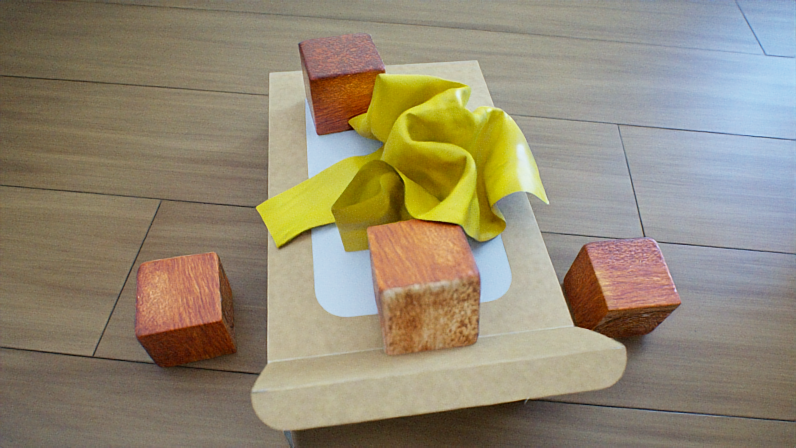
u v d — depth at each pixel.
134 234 0.577
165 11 0.832
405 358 0.374
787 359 0.513
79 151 0.647
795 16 0.887
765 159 0.678
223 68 0.751
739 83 0.770
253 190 0.619
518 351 0.366
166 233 0.579
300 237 0.477
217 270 0.474
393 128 0.438
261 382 0.347
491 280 0.556
